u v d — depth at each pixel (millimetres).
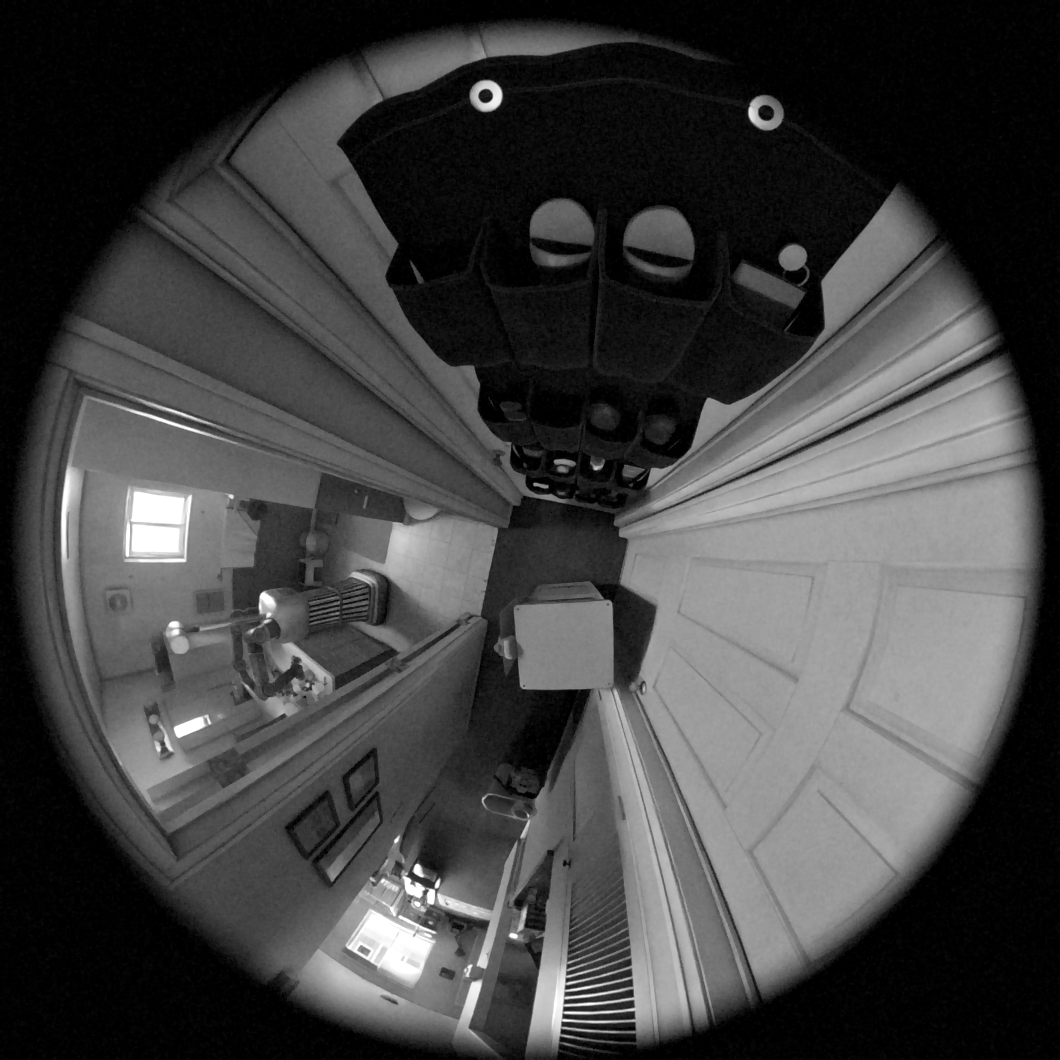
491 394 560
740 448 378
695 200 73
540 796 1697
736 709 364
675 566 909
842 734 120
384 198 98
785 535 357
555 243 161
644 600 1183
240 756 251
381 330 337
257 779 227
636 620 1226
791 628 295
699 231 102
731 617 492
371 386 420
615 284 155
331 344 277
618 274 190
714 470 489
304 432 319
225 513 1259
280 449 300
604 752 833
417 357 440
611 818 501
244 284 104
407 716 874
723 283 121
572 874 468
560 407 562
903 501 105
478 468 1029
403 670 969
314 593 1474
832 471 193
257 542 1679
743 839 158
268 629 967
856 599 173
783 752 201
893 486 116
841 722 131
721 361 200
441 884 1949
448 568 2050
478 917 1767
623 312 183
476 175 88
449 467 900
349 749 498
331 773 423
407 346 401
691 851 217
